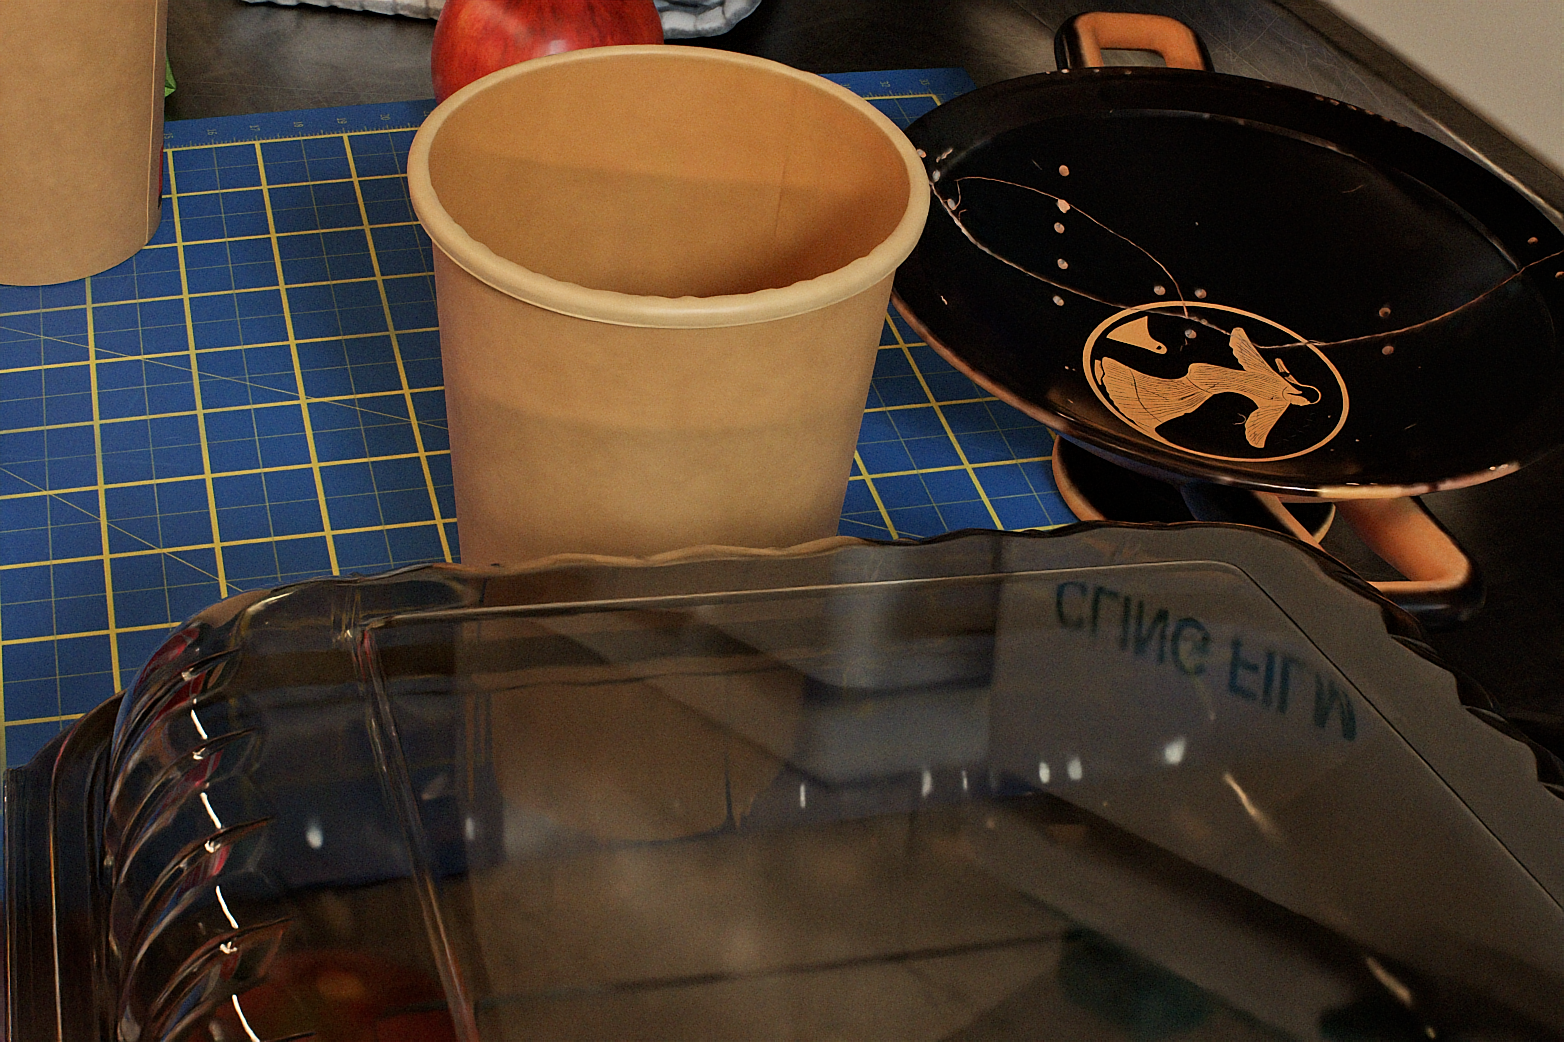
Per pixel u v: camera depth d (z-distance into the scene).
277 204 0.639
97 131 0.578
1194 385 0.556
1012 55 0.748
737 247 0.460
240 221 0.631
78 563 0.517
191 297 0.601
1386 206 0.578
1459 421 0.521
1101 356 0.556
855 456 0.570
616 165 0.451
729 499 0.407
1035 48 0.753
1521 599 0.553
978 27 0.762
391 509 0.541
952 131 0.565
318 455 0.554
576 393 0.390
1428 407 0.534
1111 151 0.586
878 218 0.429
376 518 0.538
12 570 0.513
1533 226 0.554
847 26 0.754
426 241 0.630
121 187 0.595
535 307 0.382
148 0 0.571
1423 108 0.619
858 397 0.417
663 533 0.409
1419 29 0.446
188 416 0.562
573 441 0.398
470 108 0.422
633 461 0.398
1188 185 0.588
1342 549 0.562
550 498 0.409
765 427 0.399
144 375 0.573
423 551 0.530
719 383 0.388
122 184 0.595
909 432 0.580
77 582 0.512
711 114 0.446
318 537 0.531
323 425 0.563
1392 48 0.456
